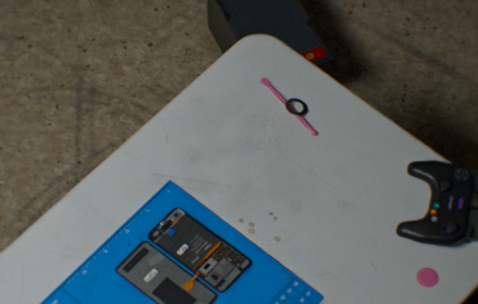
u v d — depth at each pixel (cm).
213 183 183.6
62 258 178.1
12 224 245.7
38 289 175.9
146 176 184.0
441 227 177.1
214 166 184.8
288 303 175.0
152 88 259.8
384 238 179.8
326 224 180.8
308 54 239.8
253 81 191.4
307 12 268.5
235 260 177.5
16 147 253.3
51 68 261.7
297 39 241.4
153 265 177.3
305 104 189.3
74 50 263.8
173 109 189.1
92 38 265.1
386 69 262.2
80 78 260.7
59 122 256.0
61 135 254.6
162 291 175.5
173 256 177.3
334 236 179.9
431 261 178.3
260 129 187.7
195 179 183.8
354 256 178.5
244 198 182.5
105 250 178.4
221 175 184.2
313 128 187.8
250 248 178.7
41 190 249.1
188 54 263.5
